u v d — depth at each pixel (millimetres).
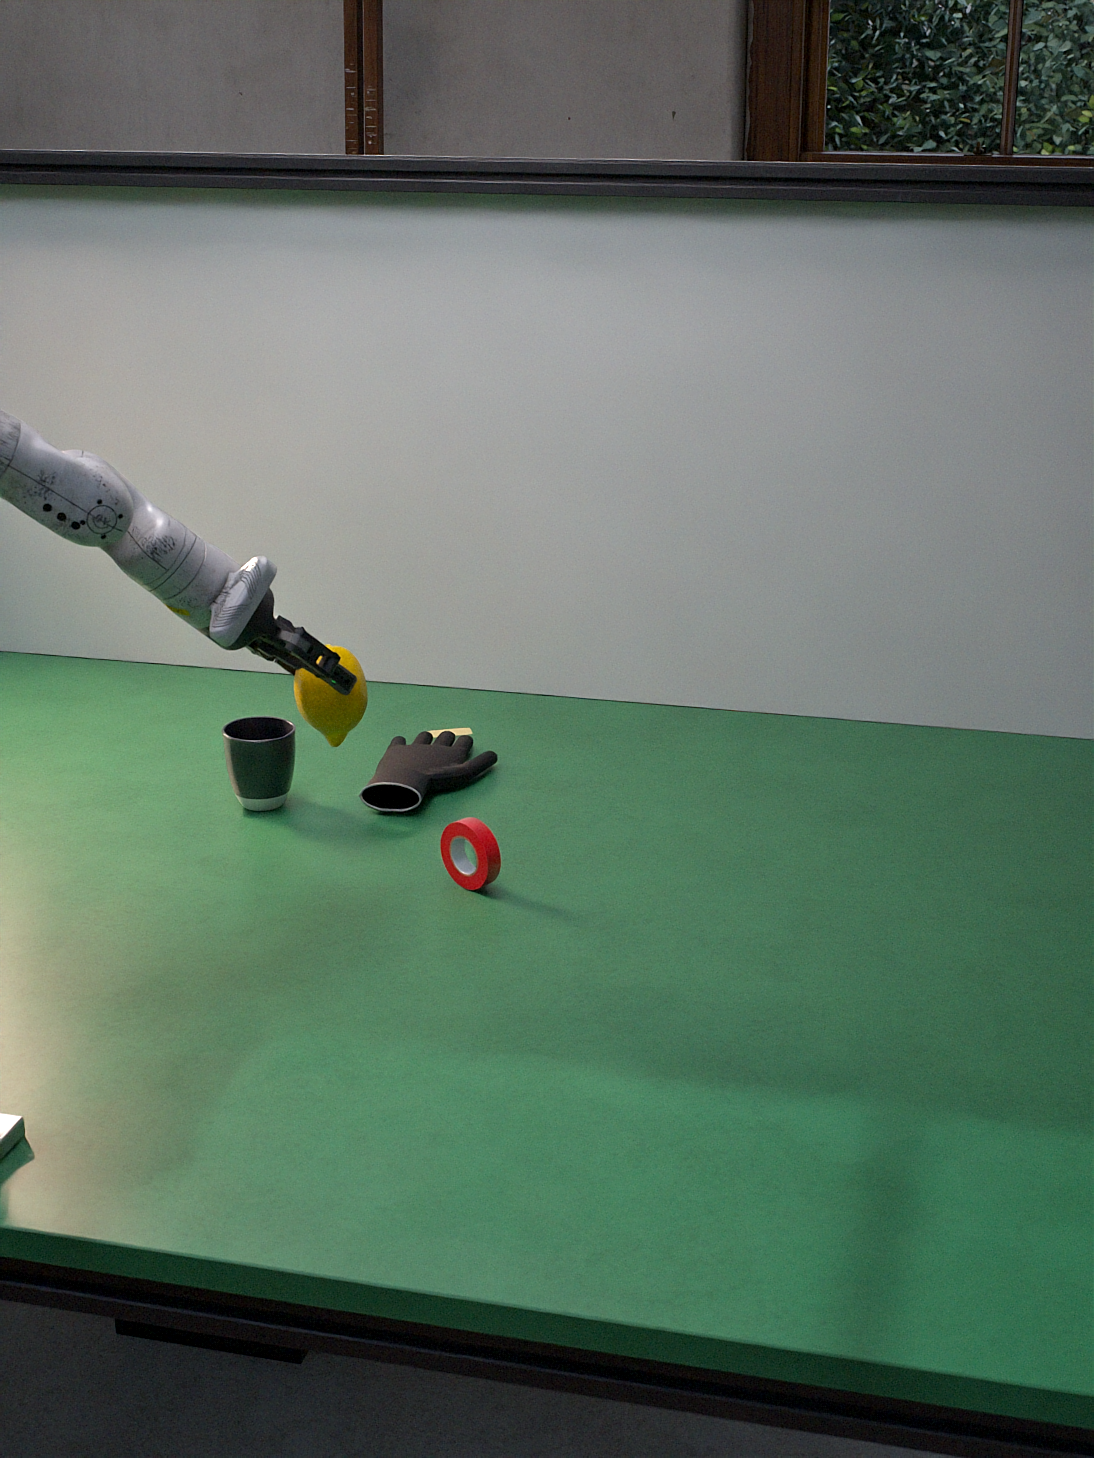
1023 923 2056
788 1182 1614
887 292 2431
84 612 2855
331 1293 1504
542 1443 2250
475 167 2464
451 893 2129
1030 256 2376
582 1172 1629
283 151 4528
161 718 2641
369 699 2707
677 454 2563
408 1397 2324
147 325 2684
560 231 2505
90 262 2675
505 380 2587
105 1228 1558
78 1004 1901
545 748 2532
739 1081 1763
